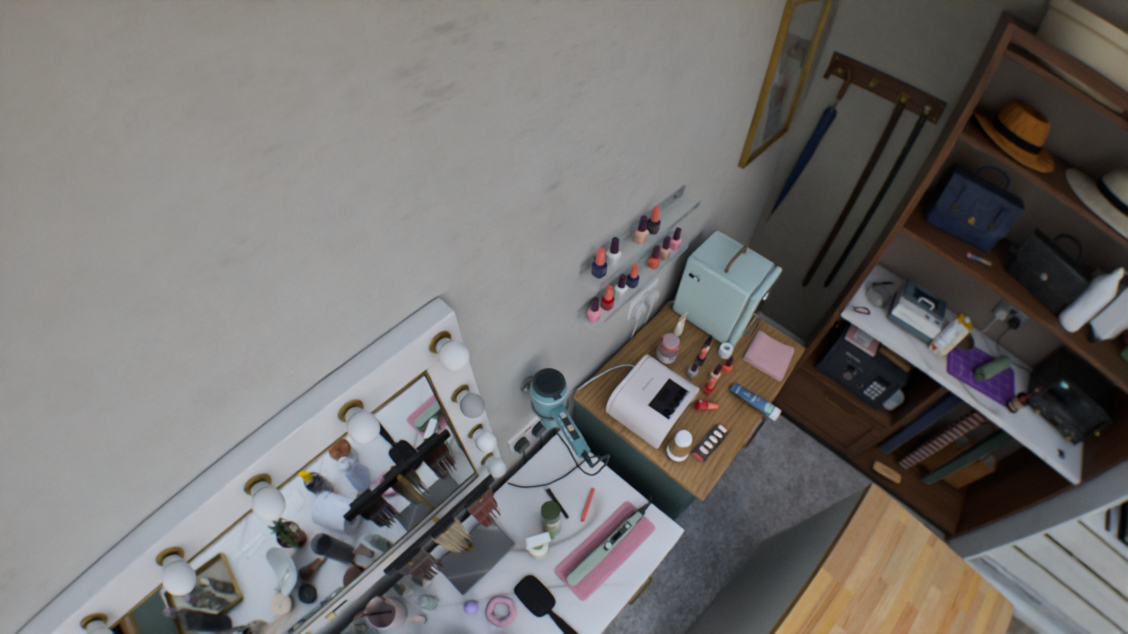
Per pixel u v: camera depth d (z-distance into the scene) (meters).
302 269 0.453
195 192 0.317
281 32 0.302
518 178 0.655
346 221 0.467
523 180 0.666
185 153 0.294
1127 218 0.795
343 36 0.346
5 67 0.149
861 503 1.124
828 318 1.807
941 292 1.642
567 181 0.755
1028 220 1.224
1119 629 1.028
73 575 0.337
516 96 0.555
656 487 1.384
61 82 0.188
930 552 1.015
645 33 0.672
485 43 0.469
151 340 0.343
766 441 2.213
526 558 1.182
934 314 1.481
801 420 2.168
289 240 0.422
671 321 1.564
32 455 0.265
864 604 0.944
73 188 0.229
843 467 2.112
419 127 0.472
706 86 0.941
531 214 0.731
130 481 0.377
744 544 1.880
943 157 1.068
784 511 1.975
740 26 0.898
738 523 1.944
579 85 0.633
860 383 1.798
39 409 0.262
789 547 1.420
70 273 0.253
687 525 1.941
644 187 0.993
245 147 0.334
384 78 0.404
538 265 0.838
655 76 0.768
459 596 1.102
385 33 0.375
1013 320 1.417
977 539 1.608
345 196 0.449
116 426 0.341
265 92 0.321
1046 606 1.446
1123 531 0.973
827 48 1.469
